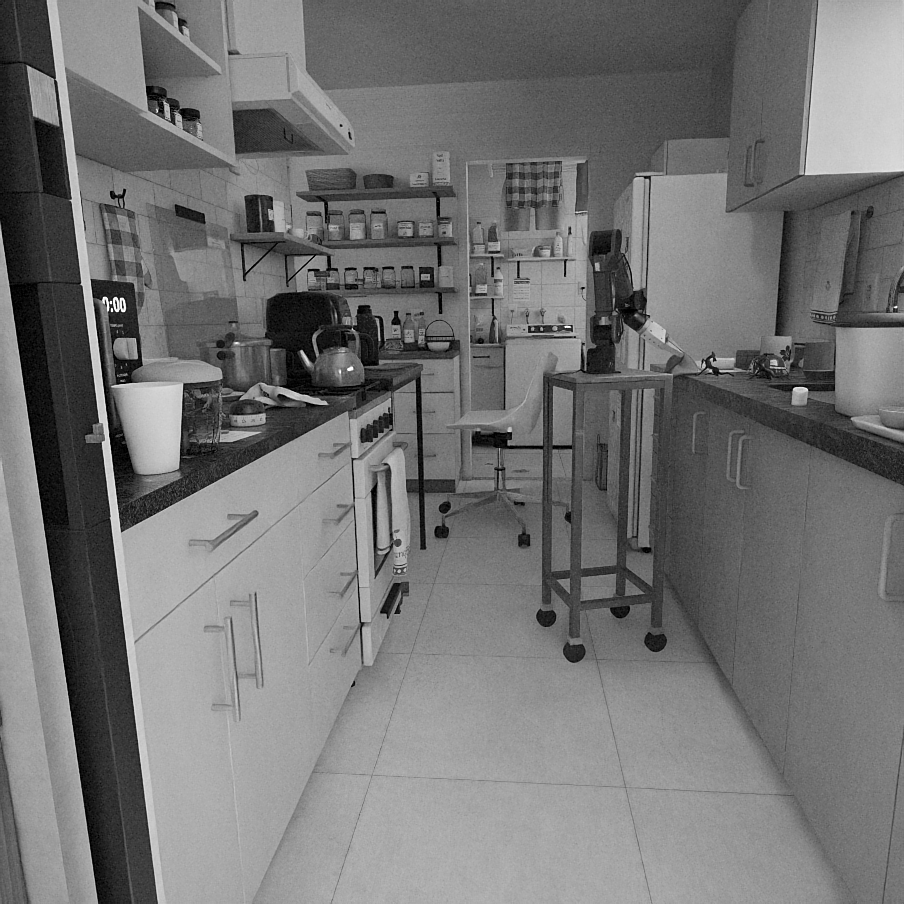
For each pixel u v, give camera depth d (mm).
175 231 2030
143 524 835
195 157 1632
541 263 6054
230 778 1086
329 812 1530
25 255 464
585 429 4507
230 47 1695
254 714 1185
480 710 1917
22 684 482
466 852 1407
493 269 6102
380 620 2126
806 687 1349
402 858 1395
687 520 2302
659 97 4081
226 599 1072
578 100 4128
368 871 1363
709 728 1812
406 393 4171
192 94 1699
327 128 2017
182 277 2072
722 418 1906
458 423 3673
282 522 1325
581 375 2070
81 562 506
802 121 1961
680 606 2575
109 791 544
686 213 2837
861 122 1942
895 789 1031
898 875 1022
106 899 566
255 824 1189
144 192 1862
